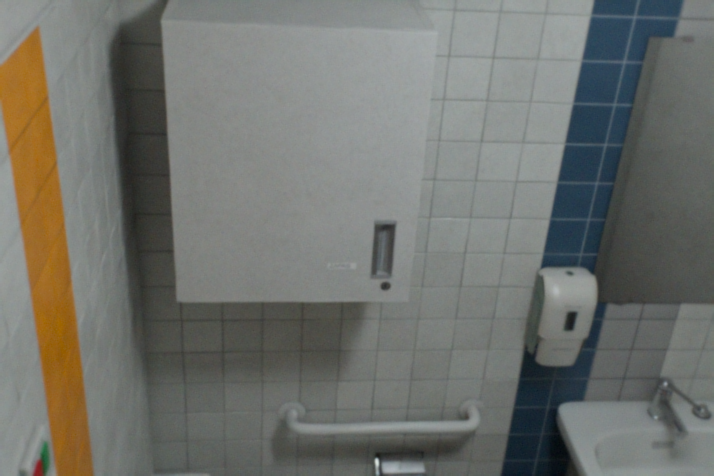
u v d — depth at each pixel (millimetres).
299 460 2351
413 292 2113
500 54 1829
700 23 1844
